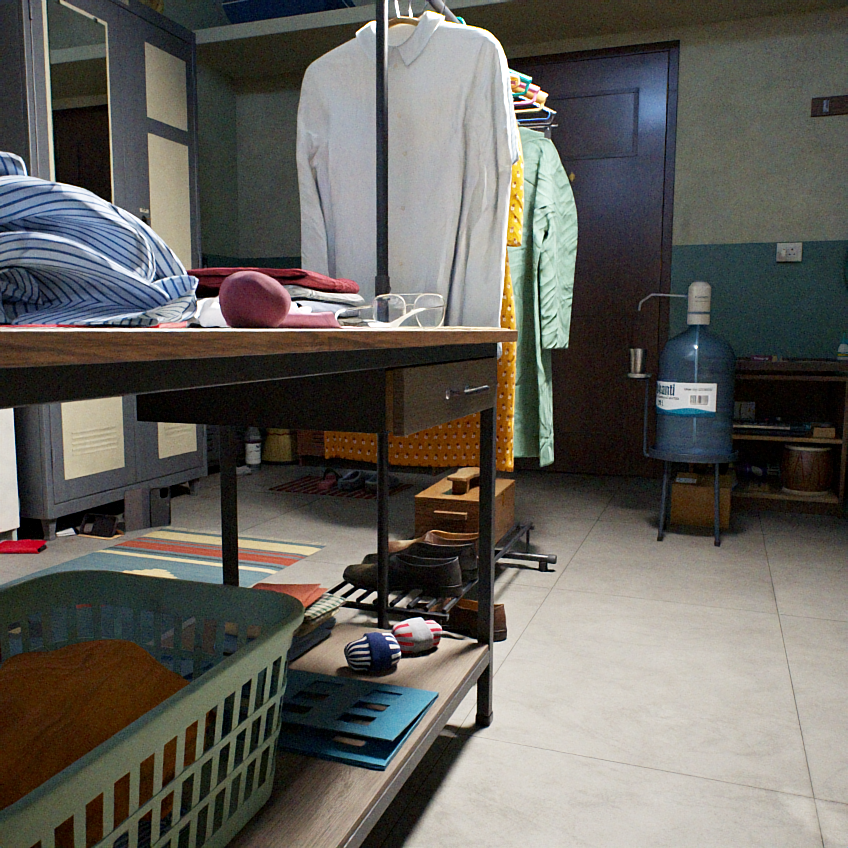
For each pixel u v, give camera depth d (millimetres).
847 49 3577
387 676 1357
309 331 732
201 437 3579
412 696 1259
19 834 596
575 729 1511
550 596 2264
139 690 862
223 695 851
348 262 1786
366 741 1129
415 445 1949
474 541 2012
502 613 1938
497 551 2541
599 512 3311
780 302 3778
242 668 881
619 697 1643
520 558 2515
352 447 1992
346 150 1762
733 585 2369
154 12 3170
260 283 754
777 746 1452
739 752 1431
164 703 746
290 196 4585
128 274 579
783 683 1712
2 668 880
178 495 3614
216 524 3081
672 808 1262
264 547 2745
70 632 1139
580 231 4054
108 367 536
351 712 1182
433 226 1718
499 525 2267
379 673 1369
